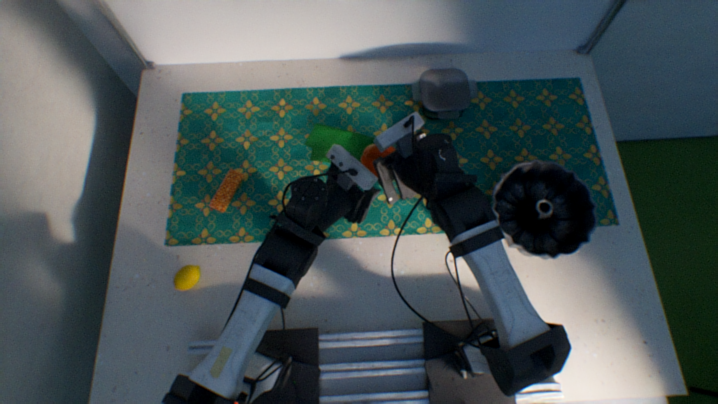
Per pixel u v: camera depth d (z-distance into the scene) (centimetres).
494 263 64.9
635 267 116.7
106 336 109.4
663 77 169.9
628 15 137.7
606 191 124.5
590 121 132.7
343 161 73.2
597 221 111.0
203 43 131.5
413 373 106.8
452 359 103.7
